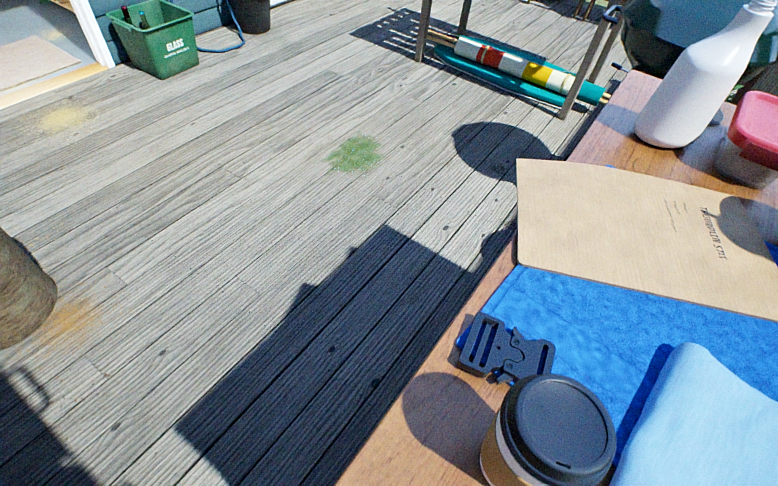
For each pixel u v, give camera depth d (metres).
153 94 2.122
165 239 1.514
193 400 1.153
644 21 1.206
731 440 0.312
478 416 0.335
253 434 1.111
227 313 1.340
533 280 0.425
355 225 1.633
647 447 0.308
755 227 0.499
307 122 2.058
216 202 1.654
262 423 1.131
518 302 0.406
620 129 0.635
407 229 1.640
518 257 0.437
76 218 1.547
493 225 1.689
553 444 0.222
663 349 0.383
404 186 1.800
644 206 0.507
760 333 0.403
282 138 1.955
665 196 0.523
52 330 1.252
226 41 2.560
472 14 3.157
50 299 1.294
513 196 1.818
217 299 1.370
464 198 1.781
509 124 2.187
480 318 0.379
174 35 2.125
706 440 0.310
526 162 0.567
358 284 1.451
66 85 2.117
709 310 0.416
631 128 0.640
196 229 1.559
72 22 2.576
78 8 2.035
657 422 0.318
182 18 2.103
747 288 0.434
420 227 1.672
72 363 1.199
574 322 0.395
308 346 1.287
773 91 1.758
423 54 2.544
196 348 1.253
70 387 1.148
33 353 1.203
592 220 0.483
